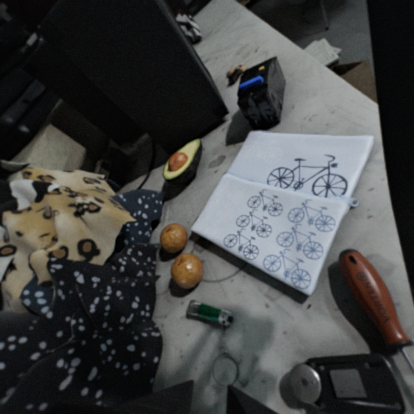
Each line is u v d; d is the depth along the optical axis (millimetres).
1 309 250
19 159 599
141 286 303
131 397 224
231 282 268
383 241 205
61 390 205
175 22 443
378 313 166
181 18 779
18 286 242
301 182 275
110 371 231
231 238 277
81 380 218
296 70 403
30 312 245
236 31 653
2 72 680
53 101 786
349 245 218
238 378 214
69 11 286
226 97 494
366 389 152
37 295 238
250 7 2927
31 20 970
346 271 190
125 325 269
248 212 288
